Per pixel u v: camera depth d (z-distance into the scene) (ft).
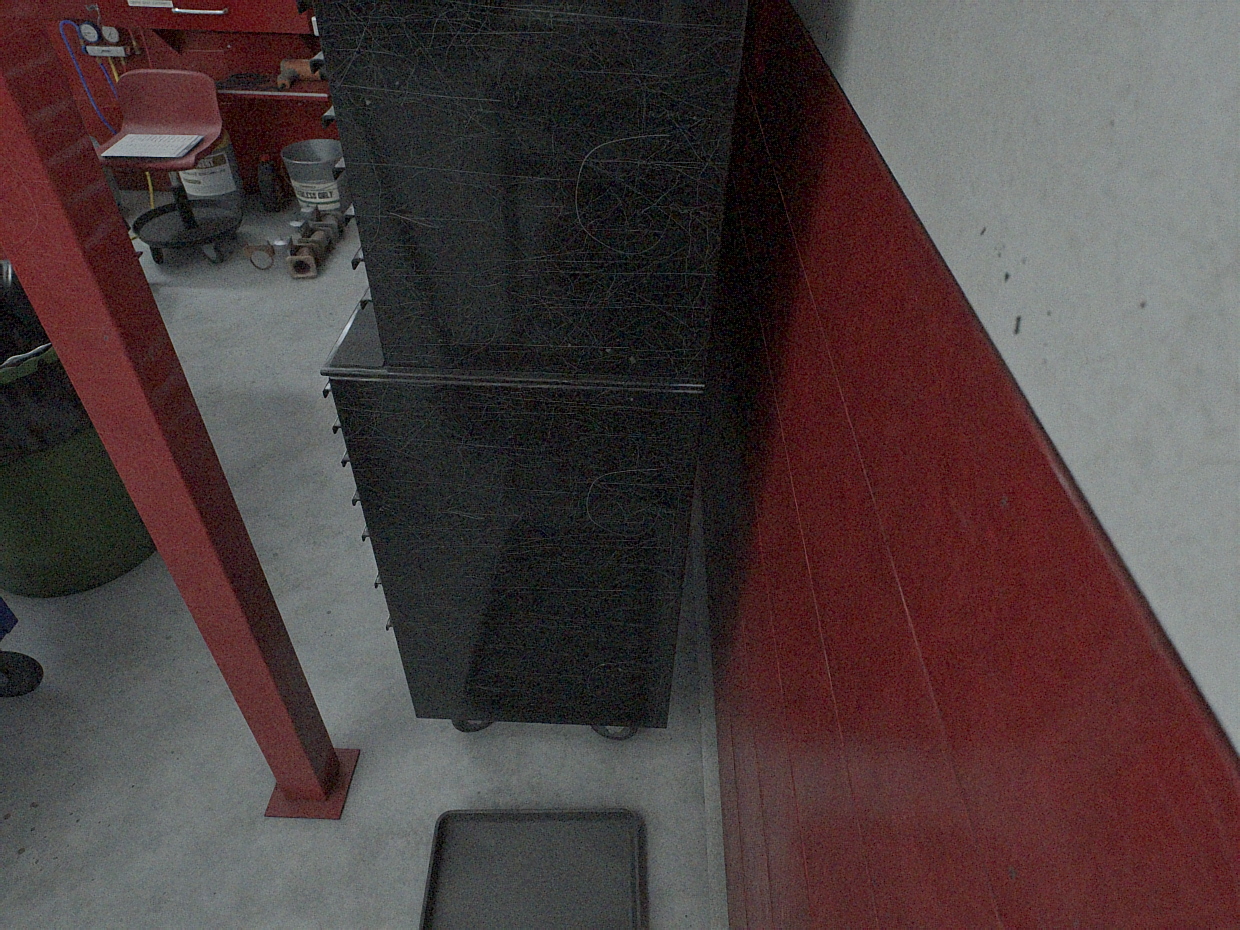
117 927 4.388
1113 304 1.106
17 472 5.292
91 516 5.817
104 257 2.658
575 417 3.335
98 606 6.046
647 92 2.531
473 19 2.412
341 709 5.436
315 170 10.659
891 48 2.145
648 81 2.510
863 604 2.198
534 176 2.718
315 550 6.532
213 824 4.826
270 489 7.068
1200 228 0.941
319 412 7.927
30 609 6.009
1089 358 1.159
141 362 2.881
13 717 5.330
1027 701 1.296
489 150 2.666
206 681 5.576
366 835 4.799
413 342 3.166
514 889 4.575
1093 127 1.172
